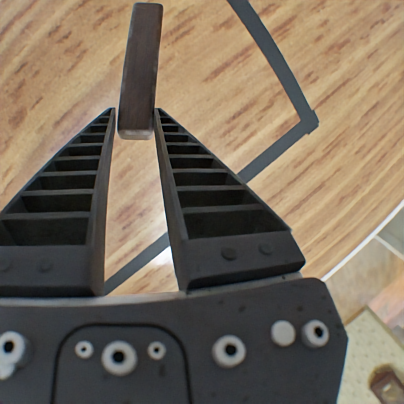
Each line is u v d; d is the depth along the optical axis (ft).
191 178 0.314
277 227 0.262
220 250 0.216
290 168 1.431
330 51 1.140
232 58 1.058
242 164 1.337
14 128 0.939
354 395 6.473
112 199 1.237
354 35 1.118
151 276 1.543
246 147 1.295
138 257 1.447
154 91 0.473
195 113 1.145
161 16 0.476
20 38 0.771
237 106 1.178
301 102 1.247
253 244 0.226
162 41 0.951
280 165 1.403
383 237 4.904
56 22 0.790
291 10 0.993
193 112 1.140
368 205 1.824
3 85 0.837
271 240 0.234
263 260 0.214
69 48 0.860
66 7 0.771
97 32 0.861
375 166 1.639
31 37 0.786
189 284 0.199
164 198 0.329
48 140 1.015
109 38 0.888
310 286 0.188
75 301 0.176
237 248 0.220
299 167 1.445
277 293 0.177
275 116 1.252
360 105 1.352
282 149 1.356
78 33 0.841
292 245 0.233
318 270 2.028
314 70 1.175
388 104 1.406
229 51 1.039
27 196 0.230
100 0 0.797
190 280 0.194
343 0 1.004
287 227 0.251
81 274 0.175
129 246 1.395
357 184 1.665
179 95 1.086
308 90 1.224
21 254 0.173
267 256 0.218
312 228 1.734
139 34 0.462
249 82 1.133
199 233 0.278
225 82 1.107
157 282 1.581
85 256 0.188
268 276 0.226
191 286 0.203
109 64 0.941
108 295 1.535
